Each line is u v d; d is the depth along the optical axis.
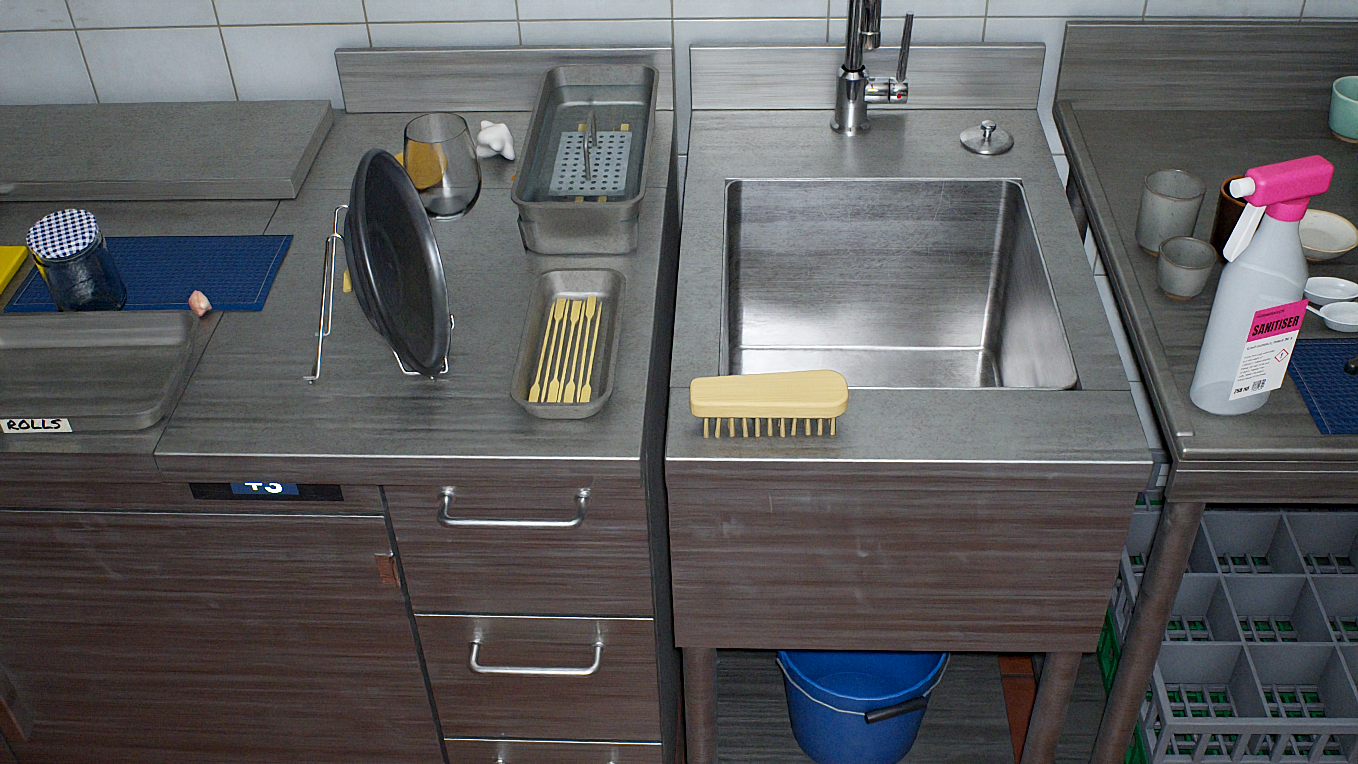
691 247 1.533
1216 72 1.711
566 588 1.454
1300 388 1.308
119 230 1.603
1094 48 1.699
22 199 1.659
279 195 1.638
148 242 1.576
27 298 1.496
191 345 1.395
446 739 1.644
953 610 1.411
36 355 1.416
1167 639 1.826
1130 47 1.695
